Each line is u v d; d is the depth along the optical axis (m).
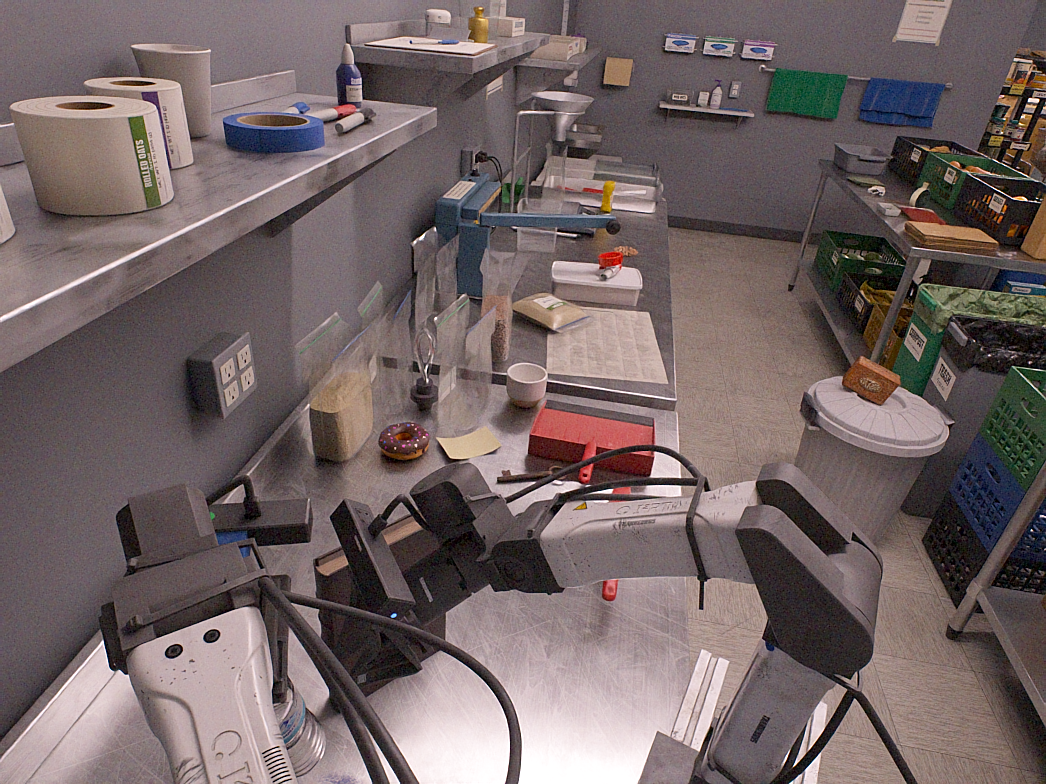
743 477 2.793
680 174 5.609
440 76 1.434
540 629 0.963
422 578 0.634
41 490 0.744
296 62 1.146
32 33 0.649
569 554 0.563
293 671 0.876
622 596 1.027
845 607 0.436
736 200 5.636
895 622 2.179
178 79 0.743
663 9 5.040
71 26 0.691
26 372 0.701
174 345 0.936
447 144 2.149
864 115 5.112
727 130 5.379
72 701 0.786
